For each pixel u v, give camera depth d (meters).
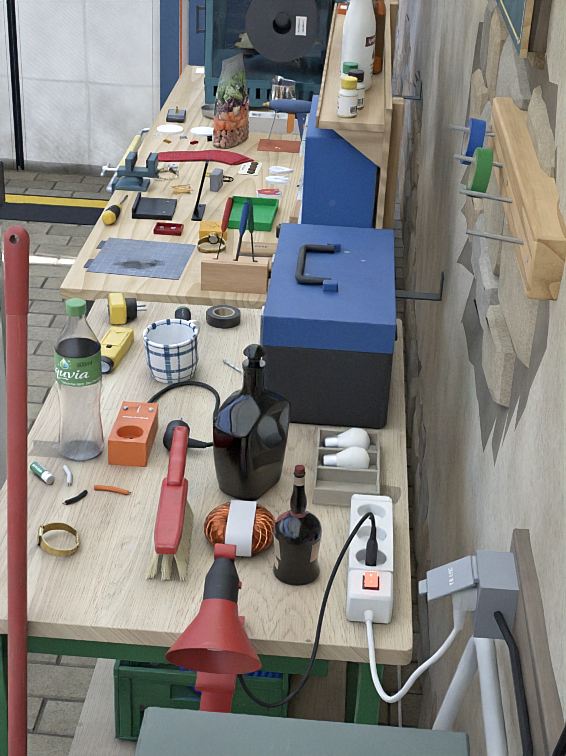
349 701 2.345
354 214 2.409
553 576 1.172
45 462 1.845
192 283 2.497
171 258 2.604
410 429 3.470
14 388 1.421
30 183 5.284
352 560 1.592
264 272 2.443
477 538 1.801
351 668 2.427
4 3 4.817
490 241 1.848
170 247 2.657
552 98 1.442
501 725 1.304
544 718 1.086
